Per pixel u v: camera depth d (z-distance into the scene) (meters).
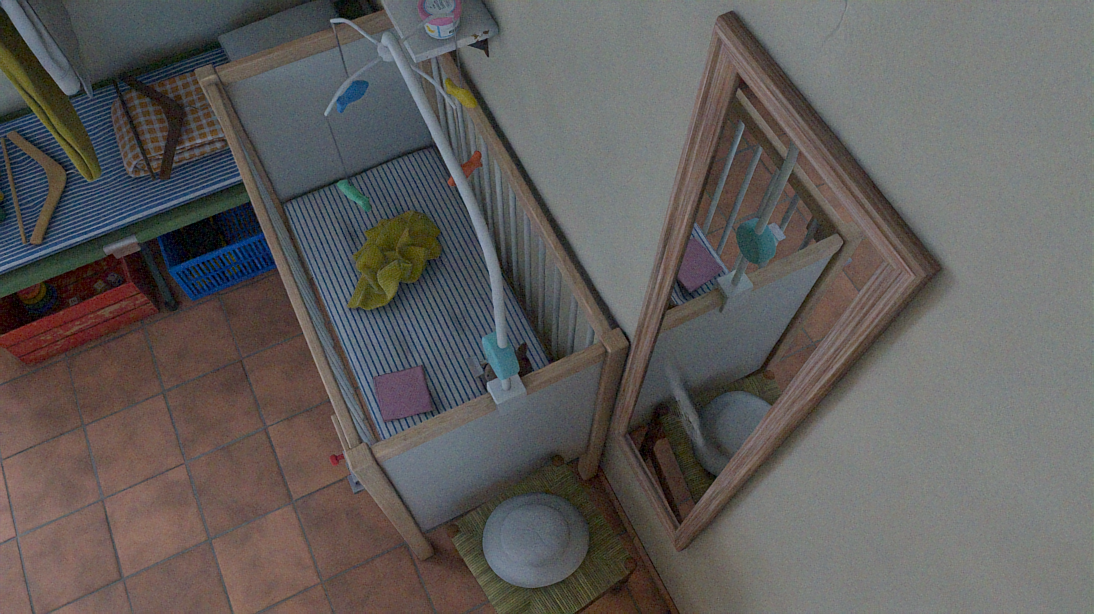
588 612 2.181
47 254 2.148
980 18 0.516
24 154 2.294
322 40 1.856
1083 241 0.513
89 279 2.593
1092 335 0.536
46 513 2.265
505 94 1.620
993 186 0.564
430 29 1.437
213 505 2.288
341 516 2.282
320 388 2.453
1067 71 0.474
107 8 2.286
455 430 1.507
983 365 0.649
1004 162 0.547
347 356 2.042
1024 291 0.577
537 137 1.539
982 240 0.595
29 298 2.463
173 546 2.233
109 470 2.325
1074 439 0.589
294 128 2.054
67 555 2.214
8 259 2.123
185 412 2.410
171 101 2.263
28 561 2.204
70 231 2.166
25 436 2.363
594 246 1.489
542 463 2.007
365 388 1.984
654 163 1.089
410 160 2.291
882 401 0.810
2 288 2.109
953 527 0.782
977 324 0.637
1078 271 0.526
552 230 1.640
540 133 1.510
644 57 0.986
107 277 2.559
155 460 2.341
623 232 1.314
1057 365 0.576
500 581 1.806
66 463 2.330
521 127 1.611
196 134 2.247
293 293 1.565
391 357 2.019
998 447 0.673
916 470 0.803
